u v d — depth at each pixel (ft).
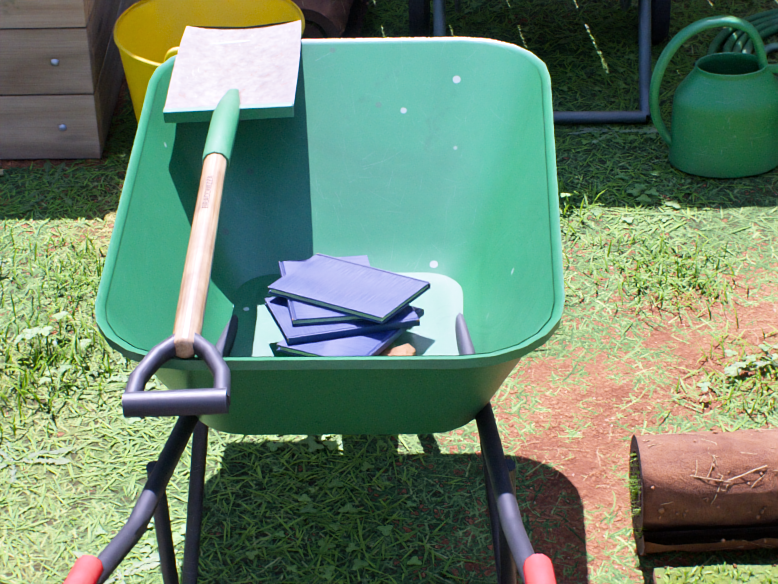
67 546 11.219
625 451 11.734
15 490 11.600
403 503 11.427
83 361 12.455
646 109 14.535
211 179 10.165
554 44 15.539
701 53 15.379
